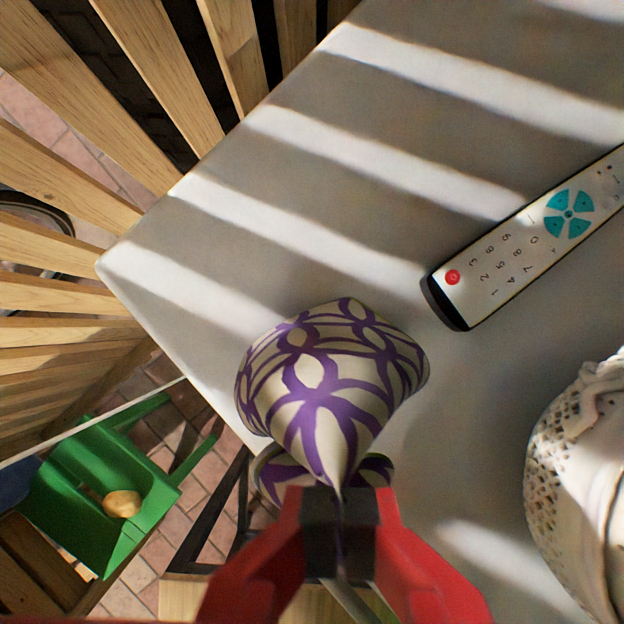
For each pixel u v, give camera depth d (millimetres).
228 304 303
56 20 354
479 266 271
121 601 1298
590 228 266
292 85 282
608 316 292
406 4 272
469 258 270
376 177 287
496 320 296
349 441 110
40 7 342
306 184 290
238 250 298
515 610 324
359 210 290
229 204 294
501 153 281
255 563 70
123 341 888
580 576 203
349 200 290
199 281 302
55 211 859
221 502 766
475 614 58
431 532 319
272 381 171
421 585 67
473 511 315
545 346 296
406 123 281
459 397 304
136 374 1200
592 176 262
